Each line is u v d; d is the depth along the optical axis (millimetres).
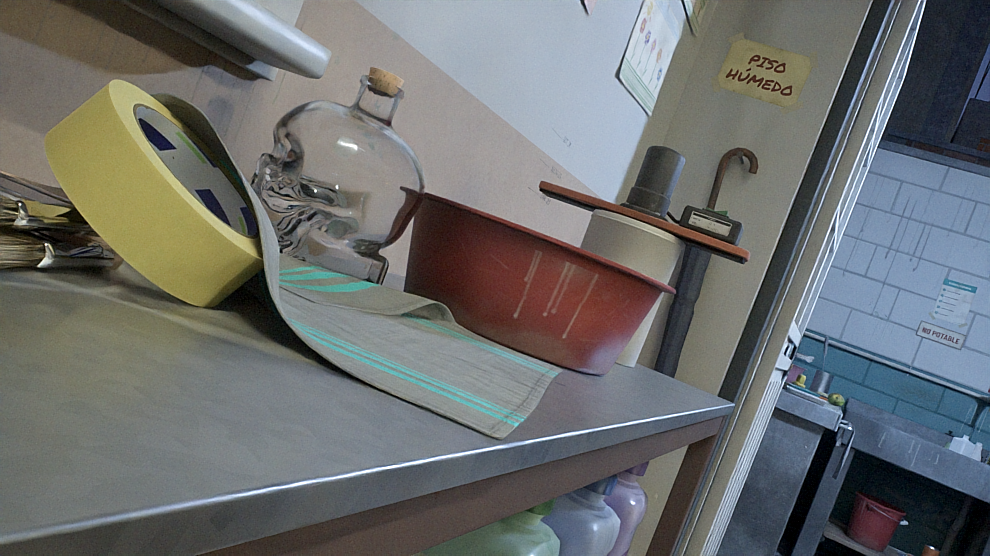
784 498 3050
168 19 638
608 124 1611
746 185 1893
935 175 4601
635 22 1547
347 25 844
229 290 375
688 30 1849
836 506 4592
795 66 1880
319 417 265
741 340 1884
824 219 1977
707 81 1957
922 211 4604
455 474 290
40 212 305
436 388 382
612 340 717
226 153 407
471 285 679
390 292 621
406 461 254
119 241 328
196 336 311
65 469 161
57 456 165
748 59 1923
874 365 4604
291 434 237
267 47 640
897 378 4552
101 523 148
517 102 1237
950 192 4562
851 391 4633
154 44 652
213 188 415
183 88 692
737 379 1877
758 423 2385
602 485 824
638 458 623
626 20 1505
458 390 399
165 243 333
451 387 399
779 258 1874
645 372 1024
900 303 4591
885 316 4613
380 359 402
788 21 1901
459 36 1035
